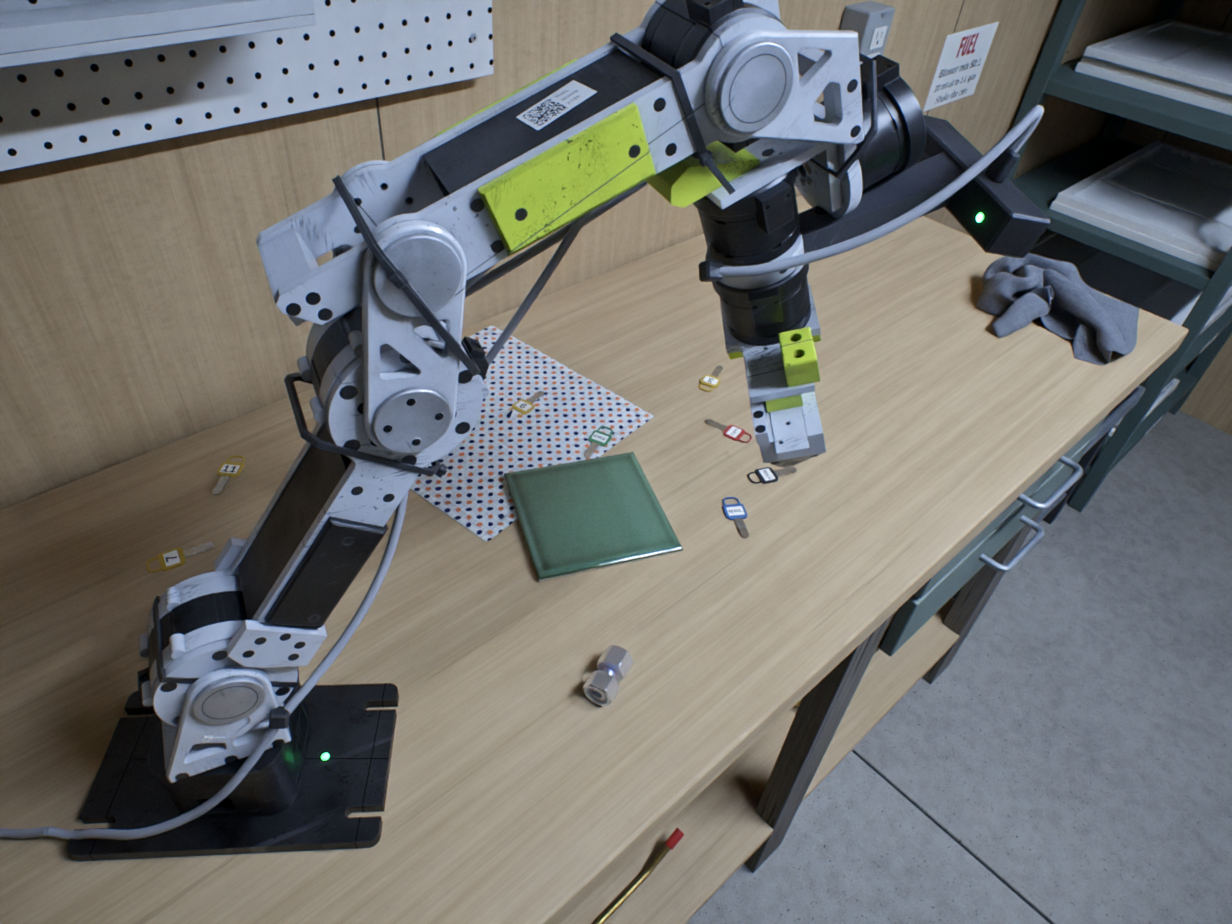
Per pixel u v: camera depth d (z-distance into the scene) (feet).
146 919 1.774
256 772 1.782
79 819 1.920
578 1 3.093
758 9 1.248
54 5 1.984
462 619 2.414
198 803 1.861
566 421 3.126
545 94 1.338
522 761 2.097
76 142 2.165
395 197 1.361
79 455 2.717
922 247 4.437
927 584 3.216
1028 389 3.494
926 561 2.710
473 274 1.301
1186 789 5.348
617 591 2.530
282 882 1.846
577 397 3.242
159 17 1.867
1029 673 5.947
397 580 2.507
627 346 3.540
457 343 1.339
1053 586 6.593
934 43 4.997
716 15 1.227
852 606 2.547
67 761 2.021
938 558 2.728
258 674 1.650
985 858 4.925
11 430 2.528
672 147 1.310
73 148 2.167
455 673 2.277
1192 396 8.398
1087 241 6.310
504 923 1.813
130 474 2.770
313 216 1.322
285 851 1.893
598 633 2.408
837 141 1.418
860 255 4.320
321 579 1.561
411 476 1.516
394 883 1.860
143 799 1.931
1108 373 3.627
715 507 2.835
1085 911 4.736
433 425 1.418
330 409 1.346
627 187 1.302
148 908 1.790
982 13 5.197
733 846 4.298
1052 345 3.772
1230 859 5.021
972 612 5.264
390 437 1.394
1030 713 5.697
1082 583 6.638
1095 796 5.269
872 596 2.582
